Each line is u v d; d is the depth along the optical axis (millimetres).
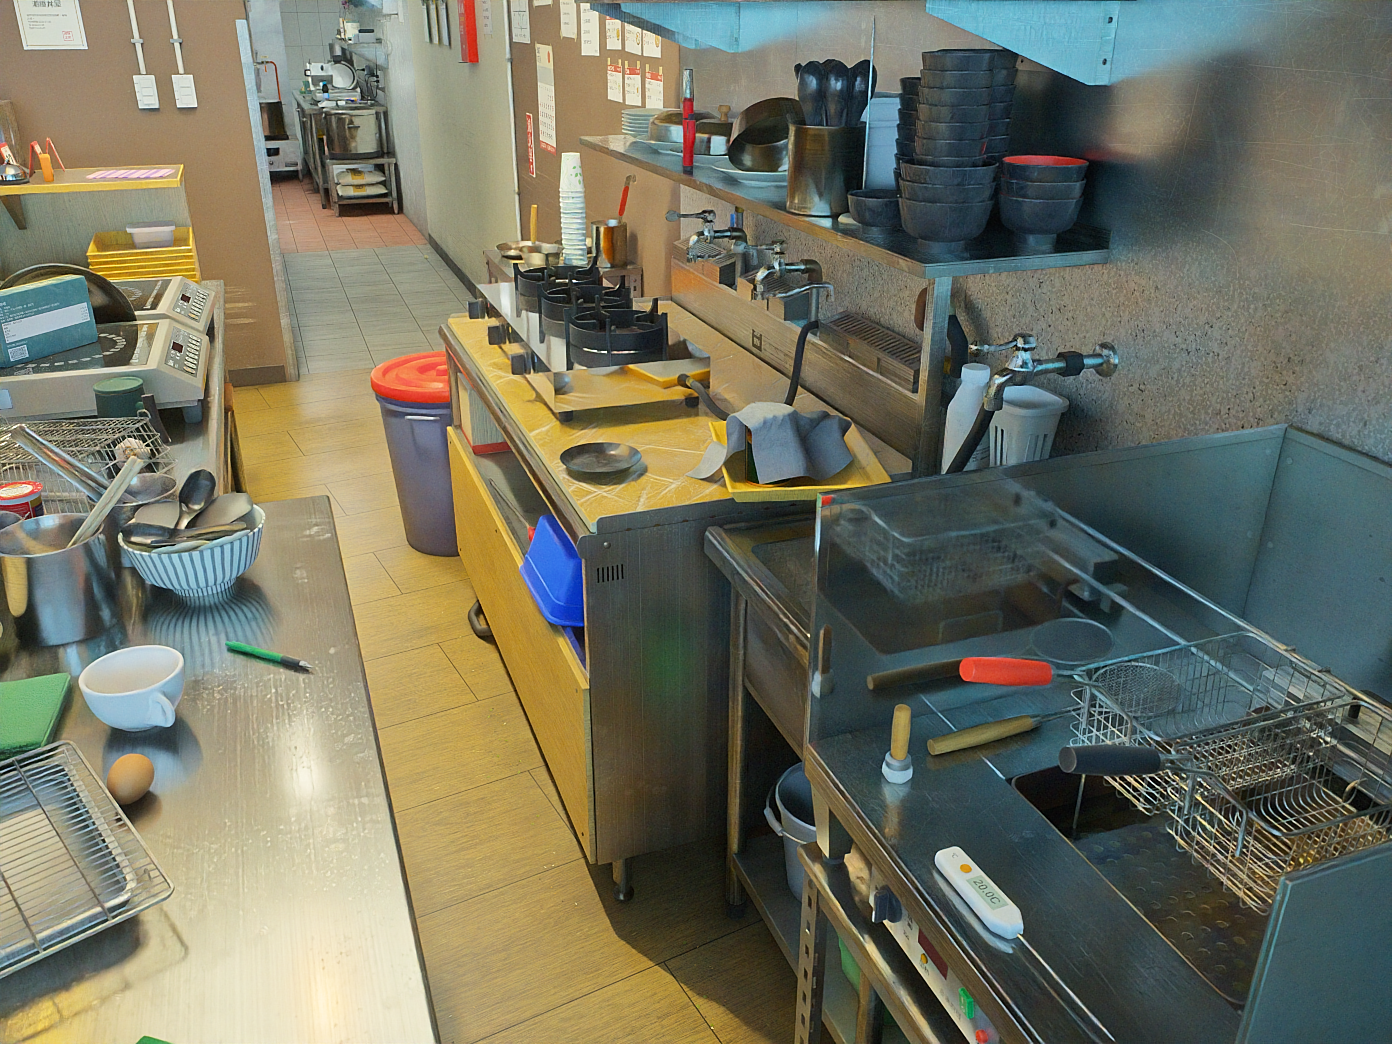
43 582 1418
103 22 4377
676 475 1976
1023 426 1673
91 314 2323
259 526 1578
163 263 3072
